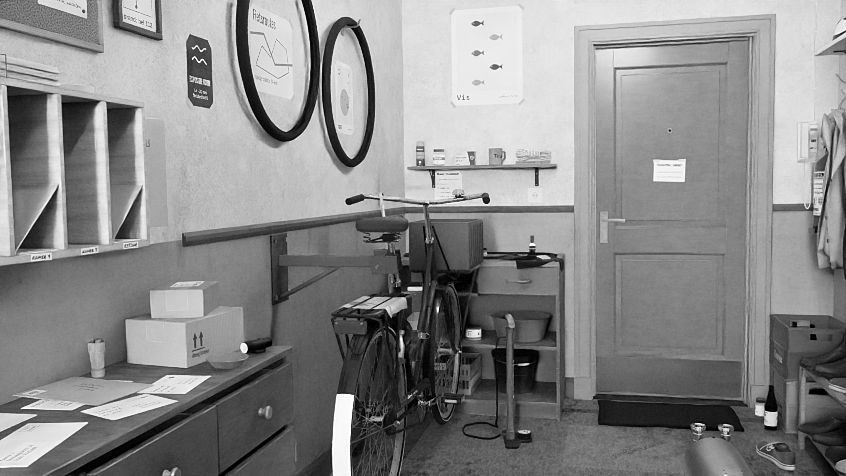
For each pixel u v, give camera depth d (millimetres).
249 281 2642
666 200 4395
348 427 2227
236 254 2549
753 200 4203
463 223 3480
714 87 4290
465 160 4479
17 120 1382
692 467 2853
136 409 1483
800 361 3773
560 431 3908
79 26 1771
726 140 4293
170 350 1834
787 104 4129
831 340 4050
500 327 4222
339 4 3523
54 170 1372
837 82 4064
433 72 4573
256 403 1846
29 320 1636
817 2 4059
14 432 1350
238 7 2486
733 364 4365
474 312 4590
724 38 4223
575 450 3626
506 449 3654
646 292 4458
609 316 4513
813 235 4145
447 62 4549
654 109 4375
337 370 3508
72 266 1767
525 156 4401
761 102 4146
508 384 3749
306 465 3145
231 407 1723
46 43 1684
